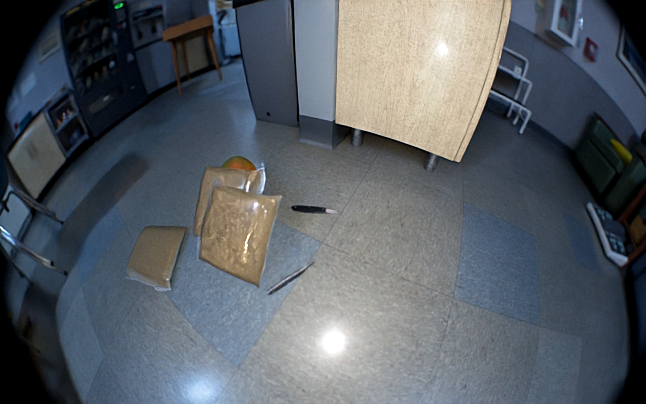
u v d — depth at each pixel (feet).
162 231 1.226
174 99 4.438
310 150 2.089
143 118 3.706
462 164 2.069
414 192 1.710
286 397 0.708
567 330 0.663
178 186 1.716
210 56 7.463
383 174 1.855
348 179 1.791
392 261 1.274
